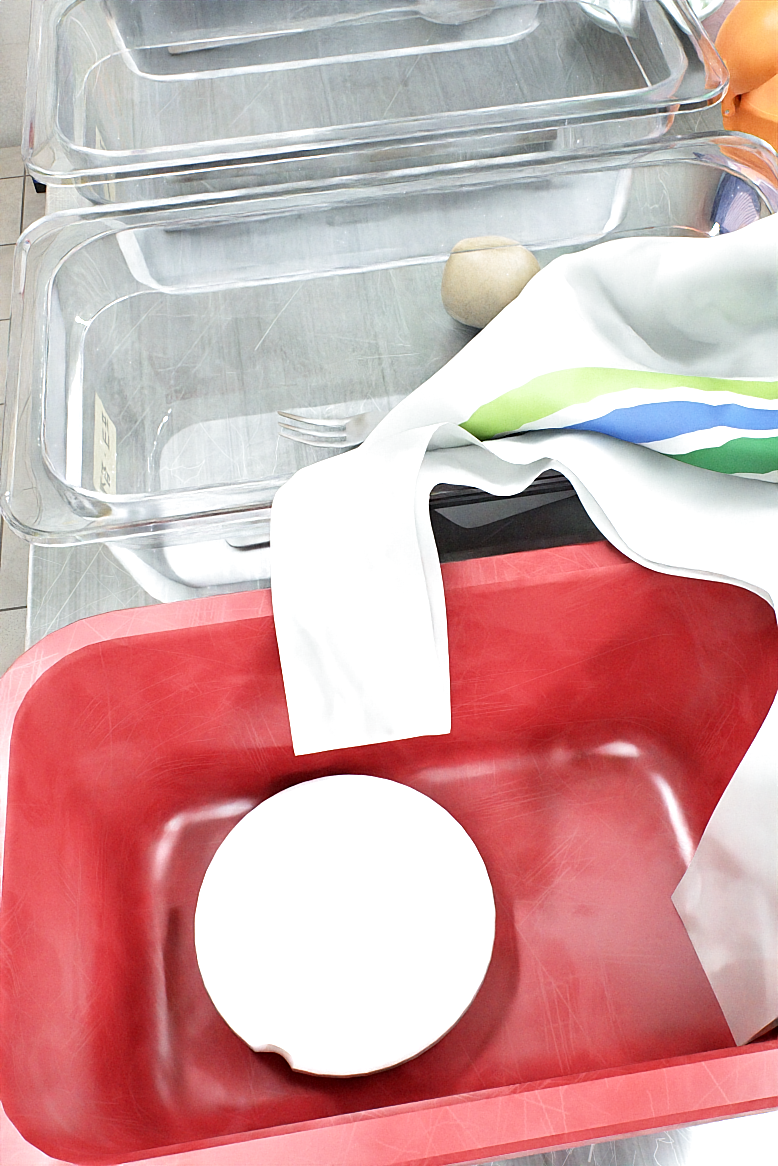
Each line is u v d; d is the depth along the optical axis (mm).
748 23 546
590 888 384
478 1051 355
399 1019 346
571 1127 254
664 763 406
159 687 353
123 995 355
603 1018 359
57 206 620
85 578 471
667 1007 361
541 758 410
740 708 361
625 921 377
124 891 377
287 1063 355
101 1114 307
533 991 365
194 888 389
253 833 376
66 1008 310
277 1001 352
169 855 395
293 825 382
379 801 383
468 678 375
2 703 323
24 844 306
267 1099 348
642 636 371
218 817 402
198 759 387
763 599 338
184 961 374
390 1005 353
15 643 1462
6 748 315
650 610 361
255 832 377
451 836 372
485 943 349
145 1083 347
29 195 2020
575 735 409
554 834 396
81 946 330
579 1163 338
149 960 372
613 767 410
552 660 374
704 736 388
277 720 376
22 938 292
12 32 1935
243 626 338
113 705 353
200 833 400
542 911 380
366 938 367
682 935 374
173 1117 342
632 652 377
